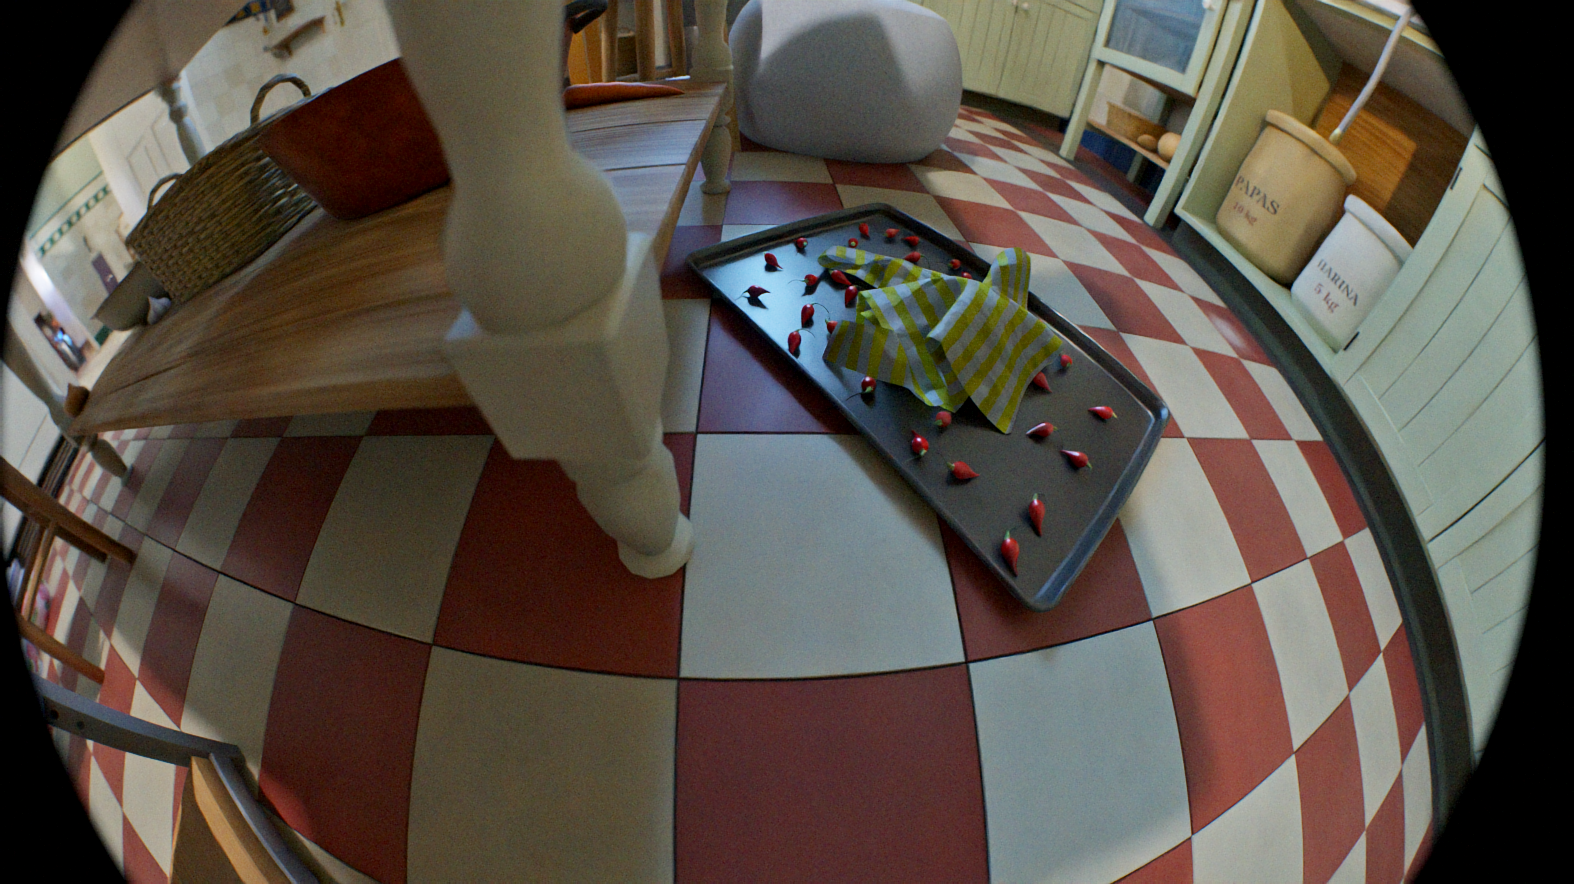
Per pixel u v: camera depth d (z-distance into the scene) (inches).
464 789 7.51
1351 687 6.73
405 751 7.72
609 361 4.86
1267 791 5.89
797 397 15.76
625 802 8.03
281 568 10.05
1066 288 22.33
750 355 17.01
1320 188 14.33
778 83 26.81
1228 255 24.70
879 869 7.18
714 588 11.54
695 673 10.14
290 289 7.58
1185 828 6.25
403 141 8.24
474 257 3.70
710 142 23.69
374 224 9.49
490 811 7.31
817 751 9.05
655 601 11.23
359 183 8.50
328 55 45.45
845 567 12.02
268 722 6.68
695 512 12.90
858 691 9.96
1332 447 16.13
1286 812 5.00
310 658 8.50
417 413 14.85
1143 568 11.76
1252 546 11.94
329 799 6.06
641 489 8.37
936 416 14.90
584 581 11.42
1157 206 33.37
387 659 9.18
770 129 30.90
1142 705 8.99
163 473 11.22
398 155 8.51
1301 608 9.80
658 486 8.67
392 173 8.89
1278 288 22.29
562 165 3.85
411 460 13.47
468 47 2.24
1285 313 19.51
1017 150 44.61
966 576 11.85
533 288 4.10
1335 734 5.85
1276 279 23.19
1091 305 21.50
